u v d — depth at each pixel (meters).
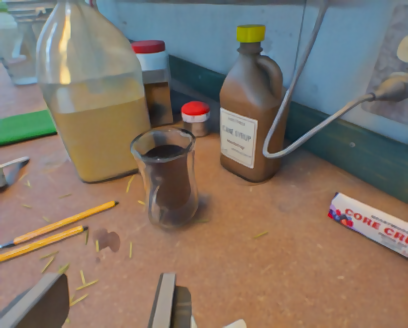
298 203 0.361
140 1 0.971
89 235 0.334
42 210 0.378
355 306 0.244
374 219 0.287
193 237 0.322
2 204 0.394
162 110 0.568
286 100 0.268
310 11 0.393
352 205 0.301
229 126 0.382
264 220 0.339
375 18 0.321
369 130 0.378
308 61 0.425
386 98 0.264
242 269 0.282
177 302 0.094
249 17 0.509
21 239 0.326
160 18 0.868
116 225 0.345
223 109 0.377
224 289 0.264
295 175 0.414
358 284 0.261
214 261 0.292
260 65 0.332
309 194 0.376
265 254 0.296
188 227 0.336
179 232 0.330
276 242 0.309
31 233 0.332
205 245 0.311
